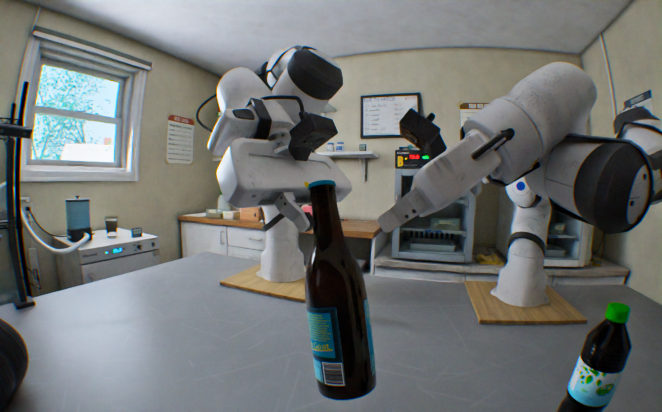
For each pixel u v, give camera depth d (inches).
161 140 78.51
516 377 14.17
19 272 17.99
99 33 51.51
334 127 13.04
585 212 8.30
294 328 23.51
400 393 14.60
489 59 68.16
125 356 15.77
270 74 23.79
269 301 29.39
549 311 21.95
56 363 12.33
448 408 12.67
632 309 18.28
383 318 25.57
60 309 19.77
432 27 62.63
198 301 27.78
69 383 11.07
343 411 13.24
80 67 52.59
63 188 49.82
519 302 24.32
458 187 7.53
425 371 16.67
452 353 18.53
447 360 17.68
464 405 12.67
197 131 92.99
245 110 13.30
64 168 51.19
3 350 7.67
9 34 29.19
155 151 76.75
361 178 86.24
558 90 8.43
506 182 10.68
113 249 45.82
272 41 75.01
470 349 18.73
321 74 15.59
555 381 12.58
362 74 83.73
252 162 11.86
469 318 24.16
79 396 10.39
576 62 56.74
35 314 17.31
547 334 18.64
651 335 12.84
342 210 89.24
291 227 35.02
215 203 104.66
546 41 55.54
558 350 15.90
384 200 83.91
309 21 64.25
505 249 57.81
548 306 23.10
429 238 72.13
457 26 59.95
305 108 17.16
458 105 73.29
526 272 24.33
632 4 26.70
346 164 87.80
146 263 53.58
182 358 17.13
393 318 25.48
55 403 9.00
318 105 17.38
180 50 74.64
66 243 42.17
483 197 72.55
